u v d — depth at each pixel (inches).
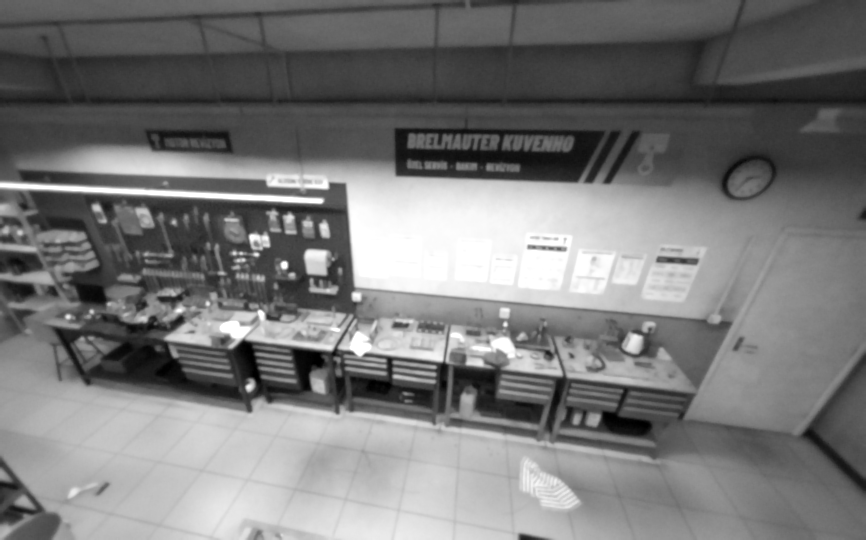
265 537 97.80
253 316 136.23
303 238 132.12
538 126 62.10
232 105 114.16
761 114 89.66
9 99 128.61
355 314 137.06
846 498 109.05
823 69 60.96
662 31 76.61
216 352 124.28
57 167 138.46
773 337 115.65
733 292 111.36
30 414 137.42
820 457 122.27
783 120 89.38
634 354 119.34
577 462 119.84
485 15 65.73
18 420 134.67
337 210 122.74
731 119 57.85
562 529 100.24
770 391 124.79
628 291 117.71
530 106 98.48
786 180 95.11
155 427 132.10
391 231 124.00
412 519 102.45
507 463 119.31
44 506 105.13
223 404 142.89
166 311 137.68
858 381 115.25
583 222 110.20
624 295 118.61
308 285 140.09
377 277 133.85
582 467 118.13
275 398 146.24
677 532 99.71
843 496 109.62
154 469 116.38
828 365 116.48
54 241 147.10
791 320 112.03
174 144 124.27
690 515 104.02
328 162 116.84
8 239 159.07
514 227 115.06
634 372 112.17
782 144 91.67
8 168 161.96
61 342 140.59
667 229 106.49
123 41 91.06
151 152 127.58
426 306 135.69
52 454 121.26
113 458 120.01
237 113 73.02
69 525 88.47
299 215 126.46
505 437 129.04
